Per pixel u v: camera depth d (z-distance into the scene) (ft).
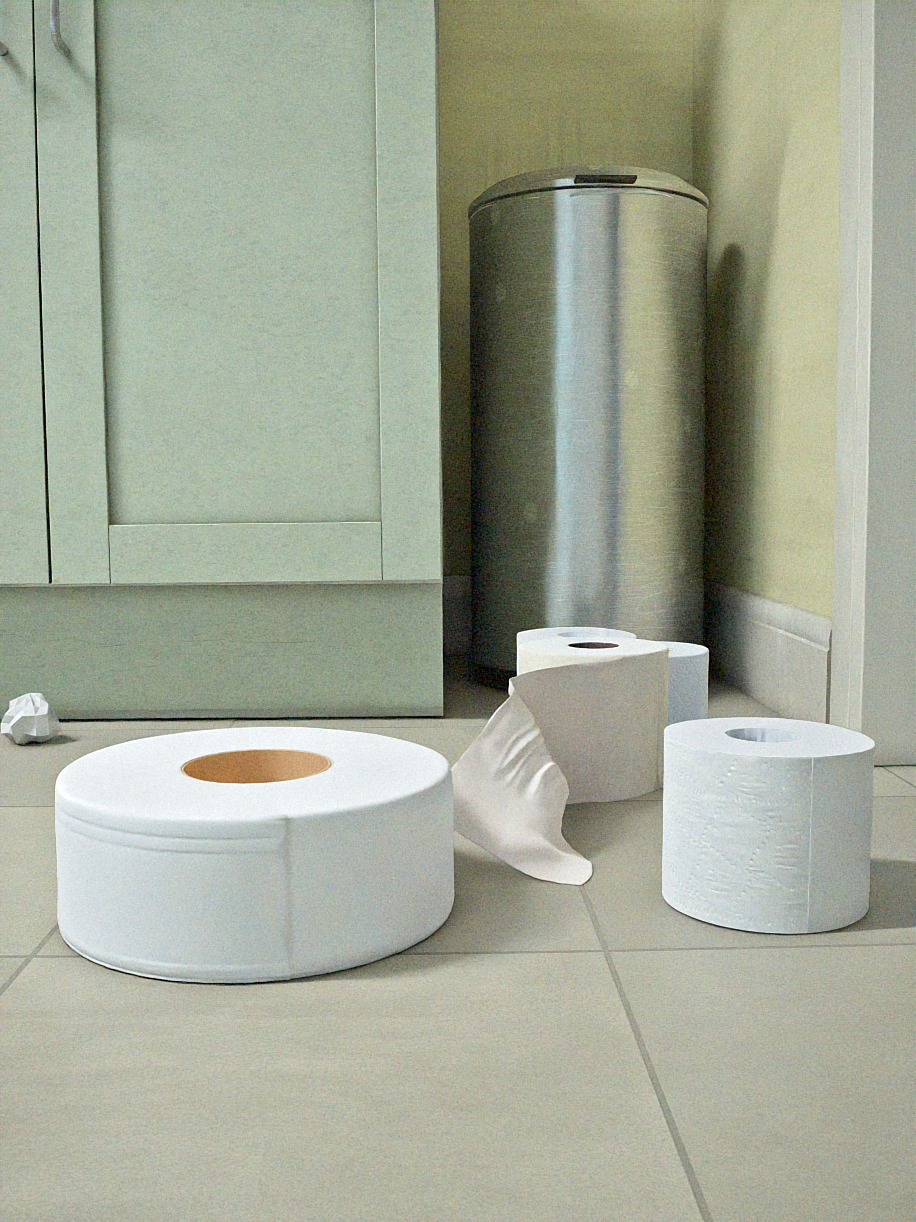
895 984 1.885
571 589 4.555
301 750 2.382
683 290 4.562
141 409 3.894
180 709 4.175
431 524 3.922
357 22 3.787
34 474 3.882
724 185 5.062
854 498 3.413
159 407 3.895
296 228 3.847
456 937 2.114
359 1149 1.422
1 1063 1.638
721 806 2.126
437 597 4.154
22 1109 1.513
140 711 4.173
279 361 3.887
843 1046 1.675
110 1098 1.544
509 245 4.551
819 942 2.069
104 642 4.147
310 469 3.923
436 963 1.997
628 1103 1.526
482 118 5.629
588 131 5.644
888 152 3.224
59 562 3.912
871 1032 1.717
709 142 5.319
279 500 3.931
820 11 3.767
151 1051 1.678
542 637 3.865
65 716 4.170
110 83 3.791
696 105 5.565
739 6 4.755
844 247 3.455
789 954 2.017
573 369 4.473
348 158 3.828
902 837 2.693
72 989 1.891
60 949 2.060
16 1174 1.364
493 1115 1.500
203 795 2.030
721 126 5.094
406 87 3.784
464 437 5.775
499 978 1.932
